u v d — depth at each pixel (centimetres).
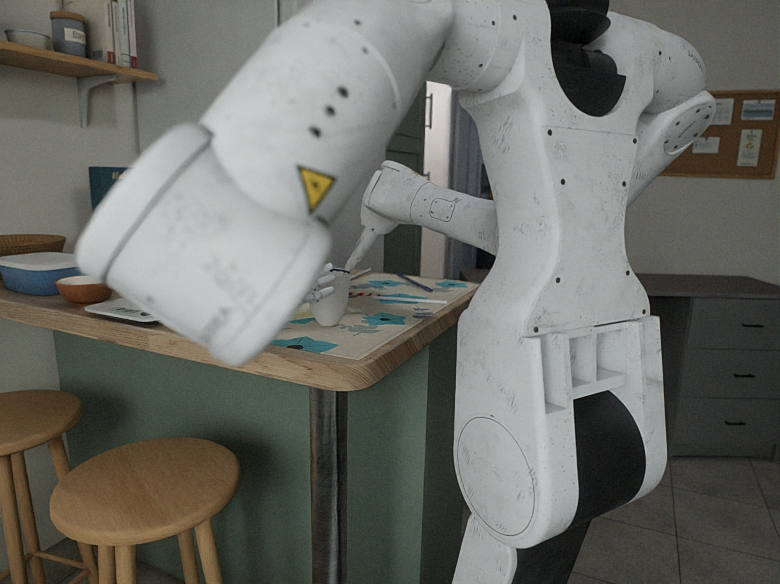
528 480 51.6
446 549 134.2
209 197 22.7
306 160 25.4
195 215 22.2
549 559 62.9
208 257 22.5
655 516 187.7
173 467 95.4
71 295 98.4
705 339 213.8
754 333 213.1
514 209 56.4
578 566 162.3
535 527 51.3
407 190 95.4
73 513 81.3
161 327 87.8
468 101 55.0
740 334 213.3
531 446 50.9
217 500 86.4
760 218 283.1
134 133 175.8
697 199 294.1
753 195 282.5
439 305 108.0
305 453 123.3
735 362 215.8
